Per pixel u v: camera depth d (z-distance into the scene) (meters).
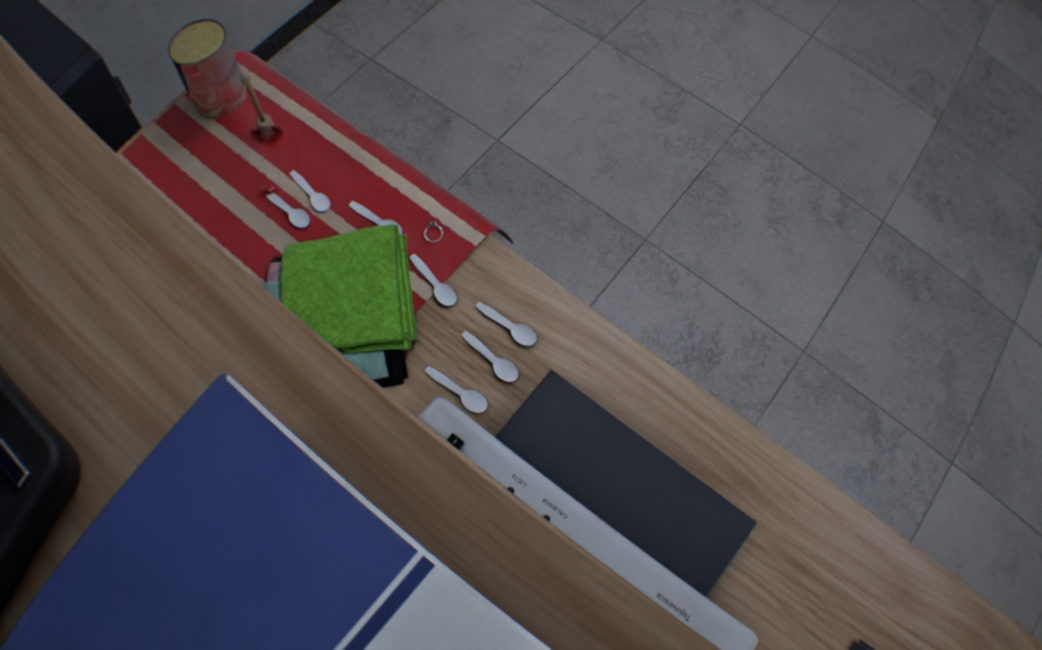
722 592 0.729
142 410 0.206
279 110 0.945
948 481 1.624
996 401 1.702
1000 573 1.532
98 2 1.447
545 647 0.138
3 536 0.173
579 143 1.961
